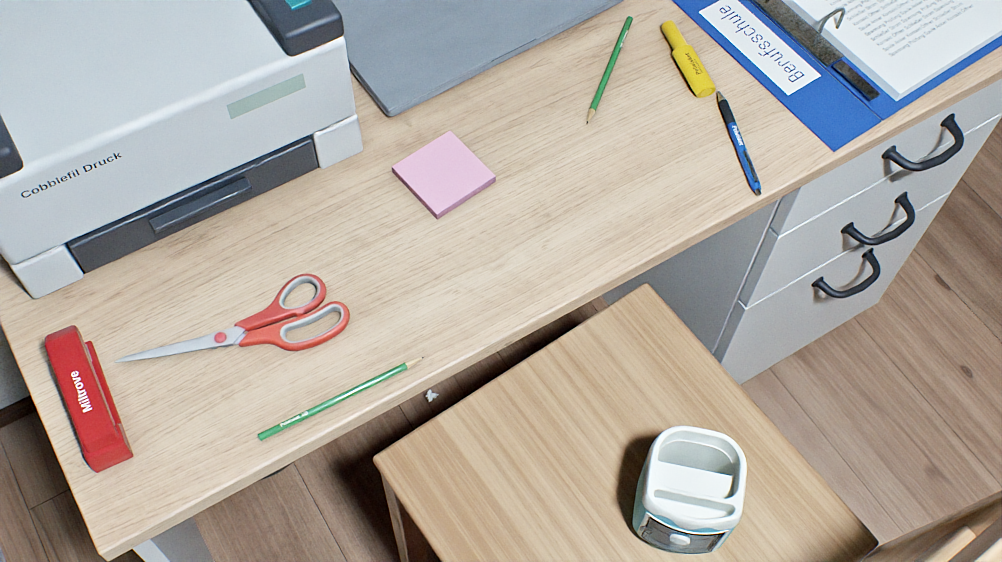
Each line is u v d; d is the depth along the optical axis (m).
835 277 1.558
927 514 1.689
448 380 1.780
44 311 0.993
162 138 0.925
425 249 1.043
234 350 0.979
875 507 1.692
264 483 1.677
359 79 1.139
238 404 0.952
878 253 1.587
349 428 0.962
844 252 1.486
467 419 1.263
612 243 1.054
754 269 1.362
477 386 1.776
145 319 0.993
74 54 0.934
